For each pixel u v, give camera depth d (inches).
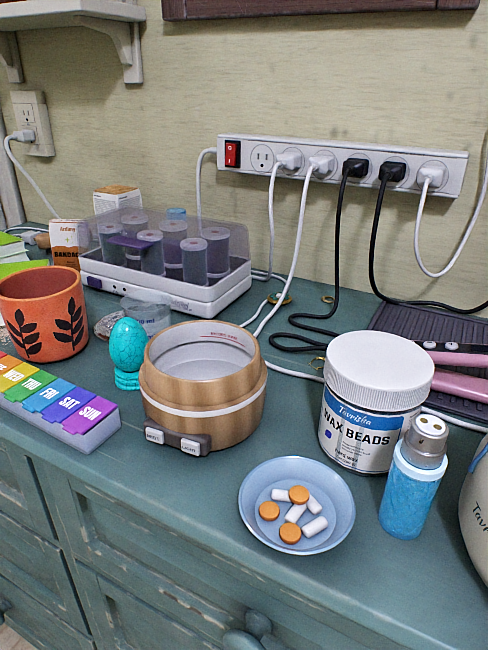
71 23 25.57
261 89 23.83
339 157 22.20
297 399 16.92
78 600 22.64
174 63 25.50
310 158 21.83
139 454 14.34
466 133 20.26
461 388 16.51
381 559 11.26
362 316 22.89
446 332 21.24
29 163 34.95
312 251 26.68
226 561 12.11
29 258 29.54
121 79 27.63
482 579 10.52
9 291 18.66
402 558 11.29
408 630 9.80
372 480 13.52
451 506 12.70
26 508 19.82
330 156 22.12
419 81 20.23
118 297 24.47
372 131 22.15
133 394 17.05
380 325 21.62
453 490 13.20
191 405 13.25
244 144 24.30
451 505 12.73
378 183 21.87
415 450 10.41
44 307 17.01
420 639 9.68
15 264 23.95
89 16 22.68
